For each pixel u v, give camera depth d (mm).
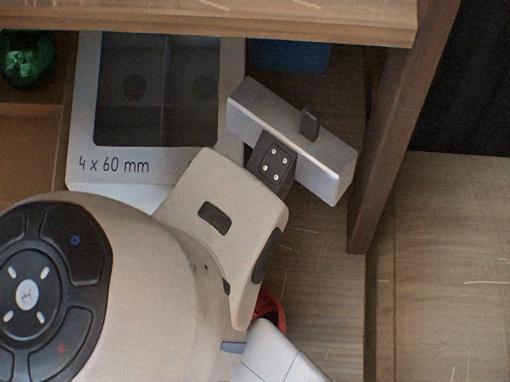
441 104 1248
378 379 691
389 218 738
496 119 1278
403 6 346
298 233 649
